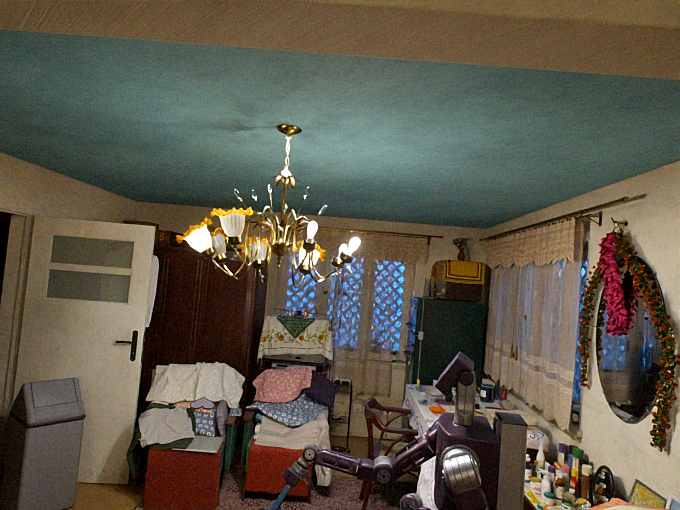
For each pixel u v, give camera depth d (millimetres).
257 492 3627
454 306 4568
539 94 1569
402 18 878
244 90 1742
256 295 4639
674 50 914
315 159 2698
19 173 3442
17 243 3654
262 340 4531
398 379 5163
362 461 1918
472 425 1655
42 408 3080
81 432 3231
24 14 976
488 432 1608
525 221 4139
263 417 3788
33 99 2038
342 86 1634
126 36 1036
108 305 3637
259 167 3025
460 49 976
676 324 2154
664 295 2251
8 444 3172
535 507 2536
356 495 3710
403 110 1816
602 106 1626
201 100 1884
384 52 1015
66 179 4001
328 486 3829
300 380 4133
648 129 1809
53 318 3593
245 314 4600
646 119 1711
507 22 864
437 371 4534
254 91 1744
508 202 3542
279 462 3471
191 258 4632
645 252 2422
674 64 967
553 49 946
